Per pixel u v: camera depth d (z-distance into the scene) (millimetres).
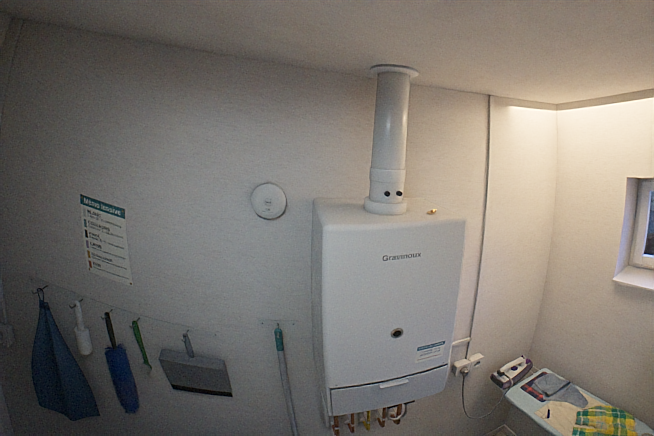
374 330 516
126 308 402
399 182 729
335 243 542
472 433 711
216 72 755
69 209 403
